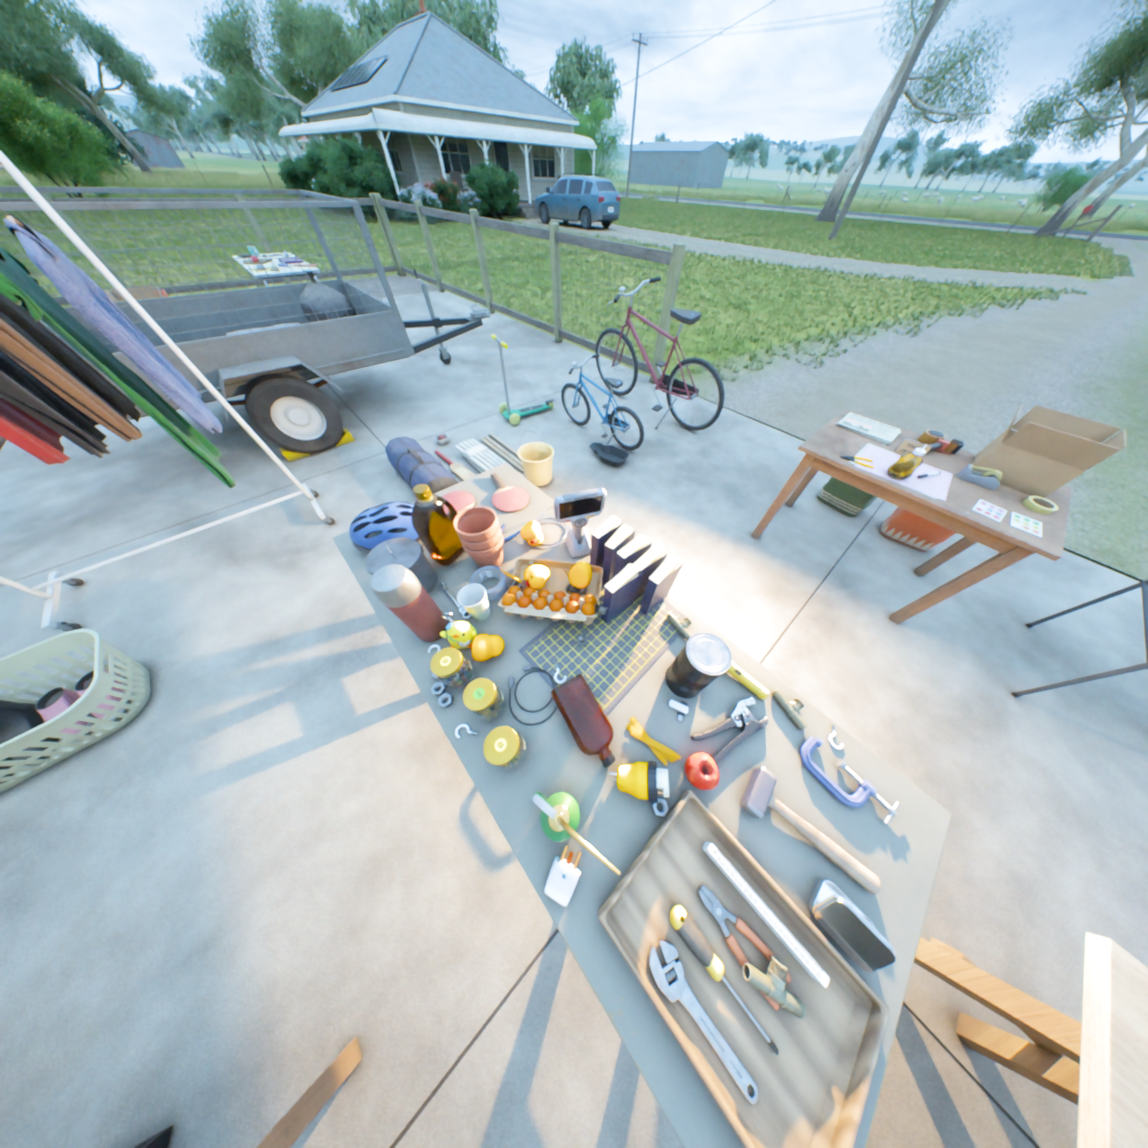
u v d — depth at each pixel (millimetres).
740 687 818
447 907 1072
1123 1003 516
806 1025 490
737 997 497
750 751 727
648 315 5574
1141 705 1573
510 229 4195
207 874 1104
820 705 1525
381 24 38978
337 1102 844
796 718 756
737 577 2001
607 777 687
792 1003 487
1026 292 8029
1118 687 1627
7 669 1301
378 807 1233
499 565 1038
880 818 657
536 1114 842
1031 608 1921
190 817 1197
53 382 1173
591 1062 894
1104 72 15976
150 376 1314
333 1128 821
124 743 1340
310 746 1354
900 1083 888
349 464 2627
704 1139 432
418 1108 842
